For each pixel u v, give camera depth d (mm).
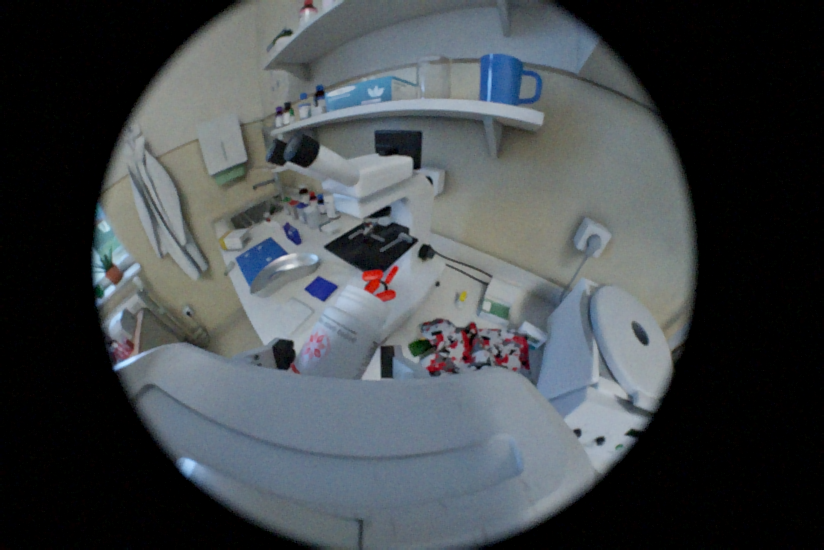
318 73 504
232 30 331
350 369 98
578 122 214
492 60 168
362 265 300
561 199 332
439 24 231
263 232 788
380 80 283
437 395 59
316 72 504
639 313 164
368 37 331
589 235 289
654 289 202
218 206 936
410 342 397
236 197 1032
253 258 622
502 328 399
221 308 1164
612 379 122
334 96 358
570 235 354
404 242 349
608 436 85
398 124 489
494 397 54
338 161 173
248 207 1083
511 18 143
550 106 236
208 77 445
